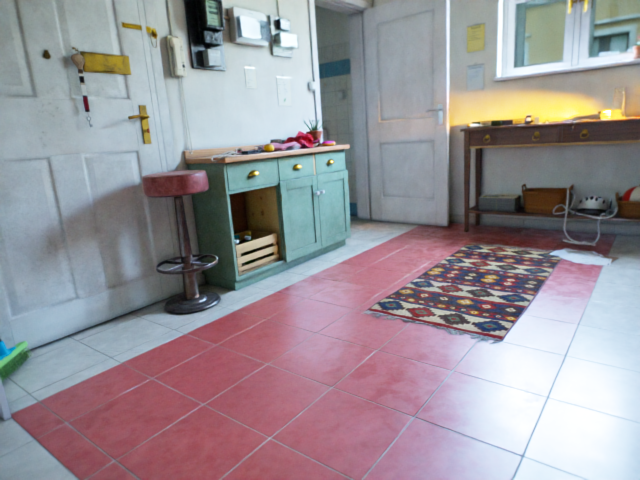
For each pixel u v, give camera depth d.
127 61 2.338
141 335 2.183
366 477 1.190
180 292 2.737
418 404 1.489
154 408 1.569
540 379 1.583
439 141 3.919
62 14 2.082
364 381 1.648
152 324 2.309
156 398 1.631
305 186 3.113
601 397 1.459
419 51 3.860
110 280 2.383
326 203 3.327
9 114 1.945
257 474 1.228
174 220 2.675
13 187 1.984
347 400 1.538
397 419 1.419
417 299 2.385
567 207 3.314
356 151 4.555
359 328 2.095
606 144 3.343
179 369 1.829
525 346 1.822
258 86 3.149
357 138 4.513
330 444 1.326
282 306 2.432
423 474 1.187
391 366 1.739
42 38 2.020
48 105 2.064
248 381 1.702
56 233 2.145
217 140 2.903
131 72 2.365
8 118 1.943
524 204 3.555
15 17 1.938
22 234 2.029
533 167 3.687
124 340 2.140
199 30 2.670
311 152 3.091
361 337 2.002
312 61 3.583
